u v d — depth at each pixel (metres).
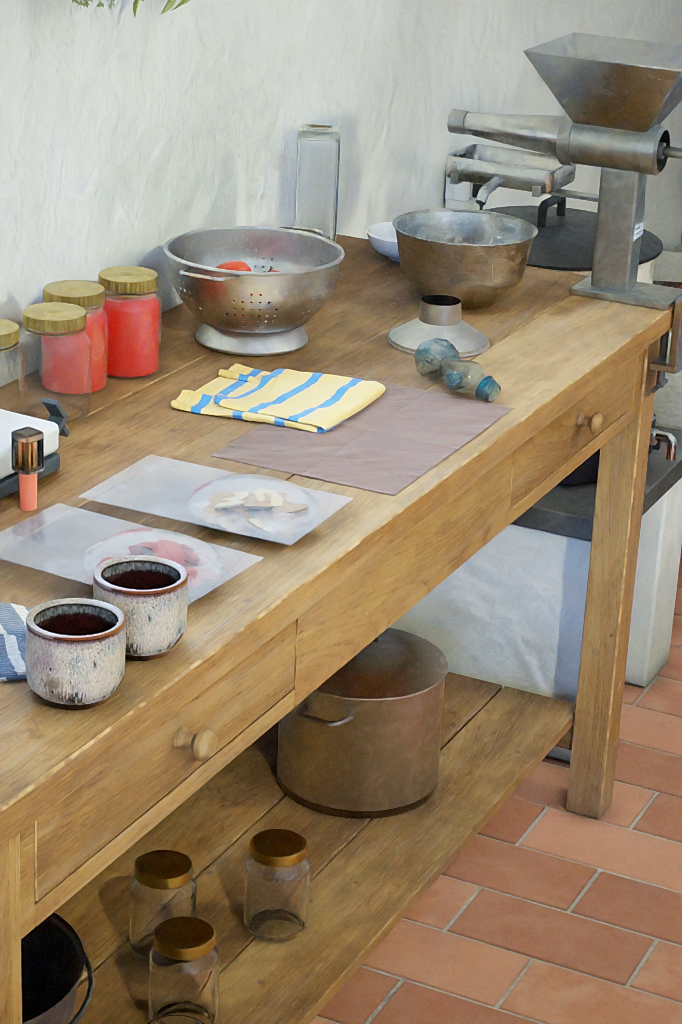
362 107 3.434
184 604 1.935
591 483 3.577
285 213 3.261
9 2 2.501
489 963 3.039
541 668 3.567
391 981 2.988
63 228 2.704
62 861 1.862
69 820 1.858
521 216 3.587
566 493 3.528
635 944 3.103
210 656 1.962
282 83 3.164
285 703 2.226
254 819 3.047
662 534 3.772
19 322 2.655
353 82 3.385
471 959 3.046
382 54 3.462
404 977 3.000
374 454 2.468
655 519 3.765
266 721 2.192
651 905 3.203
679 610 4.216
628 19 4.529
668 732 3.728
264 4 3.063
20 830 1.714
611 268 3.125
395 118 3.559
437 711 3.076
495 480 2.673
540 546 3.495
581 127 3.071
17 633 1.965
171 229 2.955
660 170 3.084
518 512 2.778
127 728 1.844
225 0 2.958
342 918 2.818
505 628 3.573
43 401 2.386
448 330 2.845
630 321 3.026
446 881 3.238
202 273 2.729
